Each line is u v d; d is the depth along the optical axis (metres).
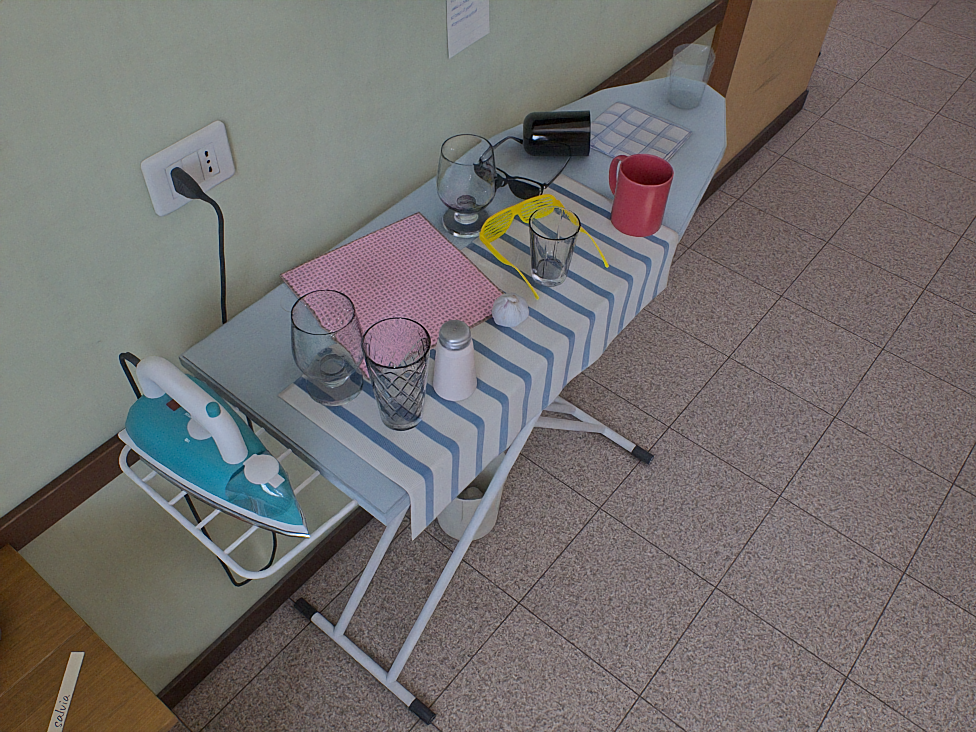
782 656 1.831
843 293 2.546
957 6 3.704
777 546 1.999
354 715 1.721
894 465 2.157
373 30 1.195
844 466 2.149
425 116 1.391
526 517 2.024
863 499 2.089
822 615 1.894
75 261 1.002
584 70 1.731
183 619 1.597
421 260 1.291
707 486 2.097
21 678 1.015
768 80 2.707
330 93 1.192
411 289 1.249
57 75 0.870
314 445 1.074
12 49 0.821
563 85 1.695
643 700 1.761
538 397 1.226
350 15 1.146
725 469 2.131
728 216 2.752
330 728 1.703
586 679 1.784
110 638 1.444
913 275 2.607
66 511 1.180
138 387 1.190
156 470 1.051
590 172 1.446
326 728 1.703
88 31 0.872
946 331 2.461
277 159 1.176
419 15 1.255
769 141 3.021
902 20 3.608
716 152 1.495
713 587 1.927
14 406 1.039
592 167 1.455
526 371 1.158
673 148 1.489
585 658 1.812
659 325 2.435
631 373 2.318
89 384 1.116
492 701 1.748
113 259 1.044
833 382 2.324
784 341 2.413
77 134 0.921
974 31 3.571
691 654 1.826
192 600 1.587
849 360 2.377
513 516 2.024
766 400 2.276
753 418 2.236
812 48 2.907
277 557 1.762
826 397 2.289
